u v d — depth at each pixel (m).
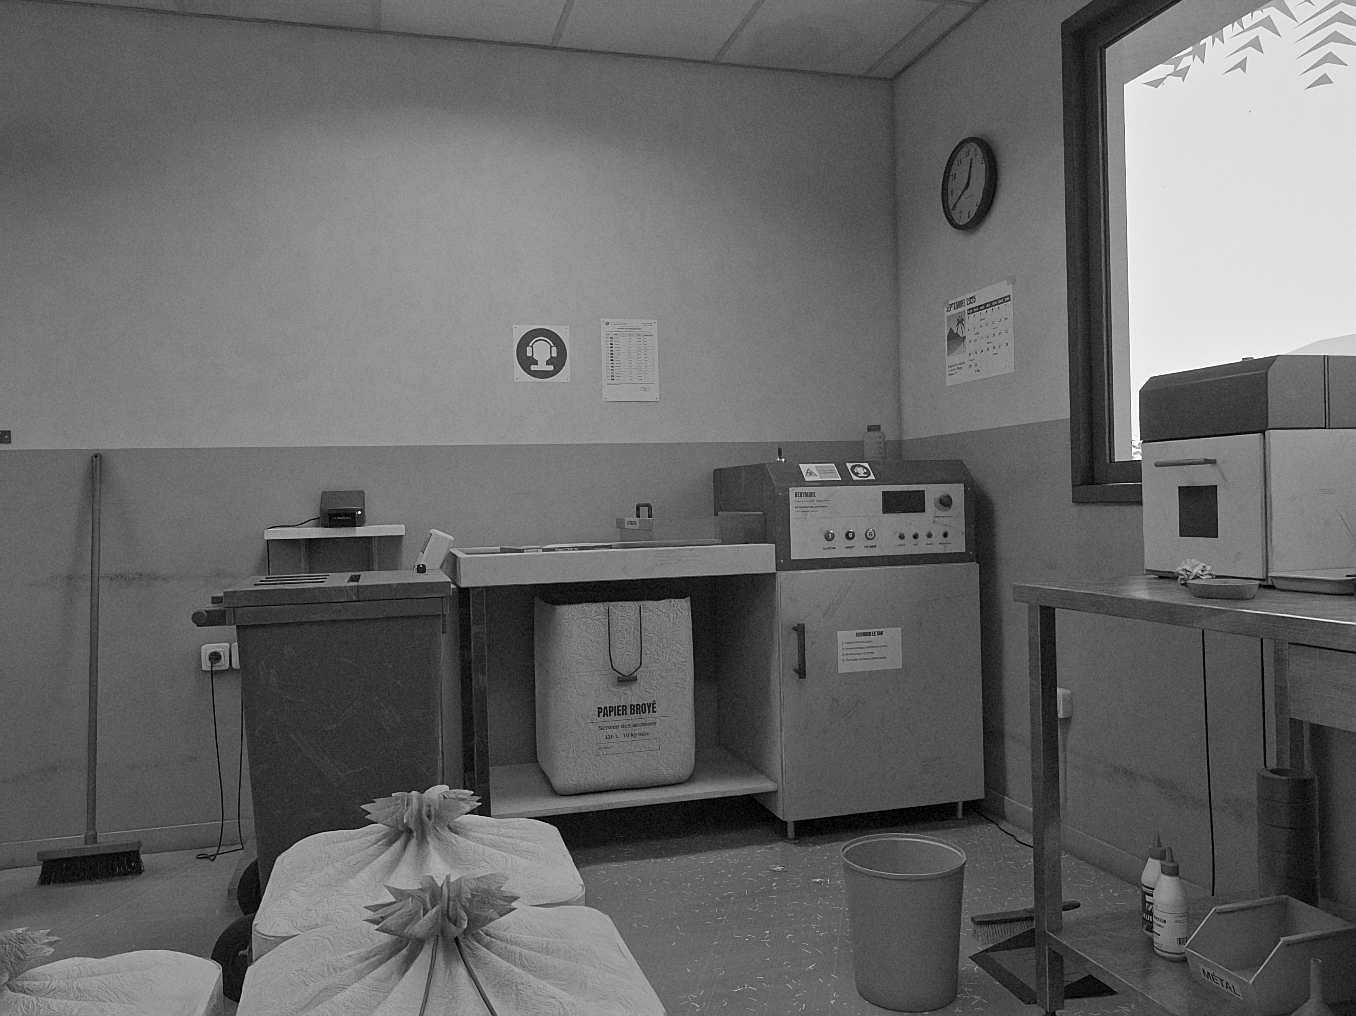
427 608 2.385
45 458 3.272
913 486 3.360
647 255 3.801
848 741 3.277
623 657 3.217
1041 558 3.231
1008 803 3.425
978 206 3.435
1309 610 1.535
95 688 3.180
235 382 3.422
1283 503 1.872
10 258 3.245
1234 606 1.612
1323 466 1.897
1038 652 2.102
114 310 3.325
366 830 1.687
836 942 2.545
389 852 1.566
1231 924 1.898
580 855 3.224
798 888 2.904
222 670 3.413
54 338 3.279
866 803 3.294
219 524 3.409
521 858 1.569
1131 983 1.871
